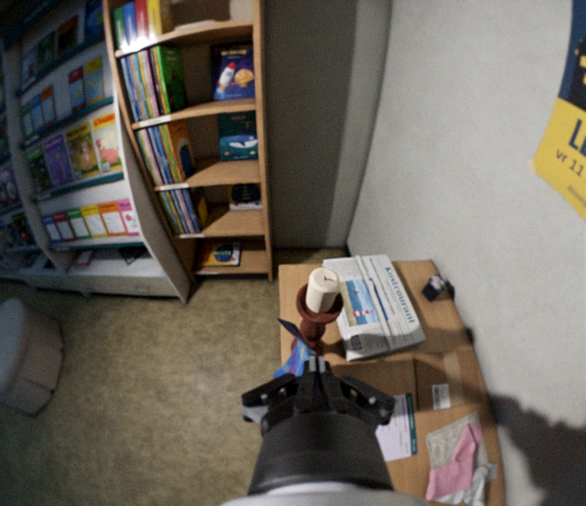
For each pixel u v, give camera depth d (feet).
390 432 1.107
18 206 2.441
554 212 0.718
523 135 0.841
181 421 2.875
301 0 1.785
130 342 3.781
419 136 2.193
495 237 1.300
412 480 0.829
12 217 2.603
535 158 0.792
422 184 2.306
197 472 2.280
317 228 5.238
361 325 1.597
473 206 1.531
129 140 2.360
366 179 4.065
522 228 1.016
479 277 1.493
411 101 2.170
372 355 1.487
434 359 1.437
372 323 1.606
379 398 0.460
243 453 2.611
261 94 2.167
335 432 0.275
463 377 1.290
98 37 1.375
